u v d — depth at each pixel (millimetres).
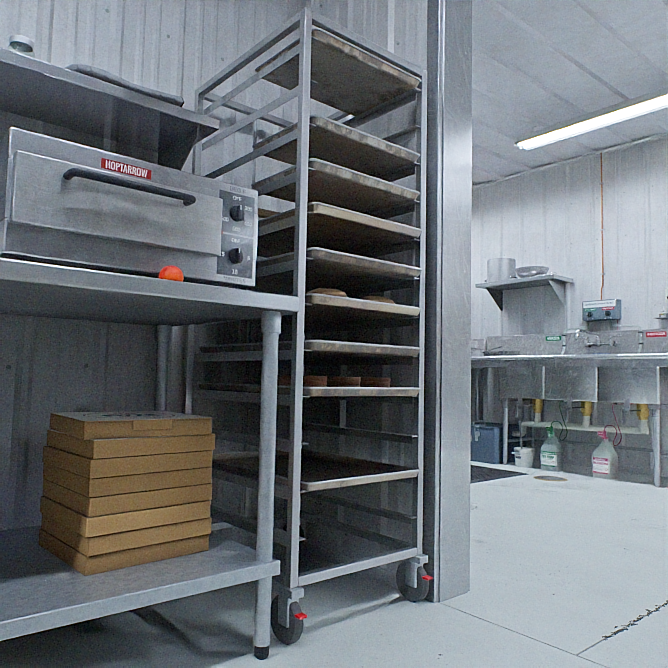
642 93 4098
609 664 1489
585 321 5134
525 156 5291
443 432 1926
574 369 4560
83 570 1355
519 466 4914
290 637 1534
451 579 1921
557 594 1974
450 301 1977
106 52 2026
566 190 5329
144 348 2065
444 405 1935
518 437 5278
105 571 1380
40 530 1579
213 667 1430
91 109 1771
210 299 1367
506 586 2041
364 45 1812
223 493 2244
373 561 1745
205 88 2106
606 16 3247
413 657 1504
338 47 1743
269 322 1521
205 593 1915
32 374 1833
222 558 1504
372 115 2154
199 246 1482
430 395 1936
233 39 2339
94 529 1359
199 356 2065
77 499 1415
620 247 4934
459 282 2013
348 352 1752
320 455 2238
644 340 4688
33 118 1842
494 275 5502
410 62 1945
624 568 2268
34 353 1840
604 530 2850
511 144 5030
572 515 3158
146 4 2126
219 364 2245
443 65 2011
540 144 4647
